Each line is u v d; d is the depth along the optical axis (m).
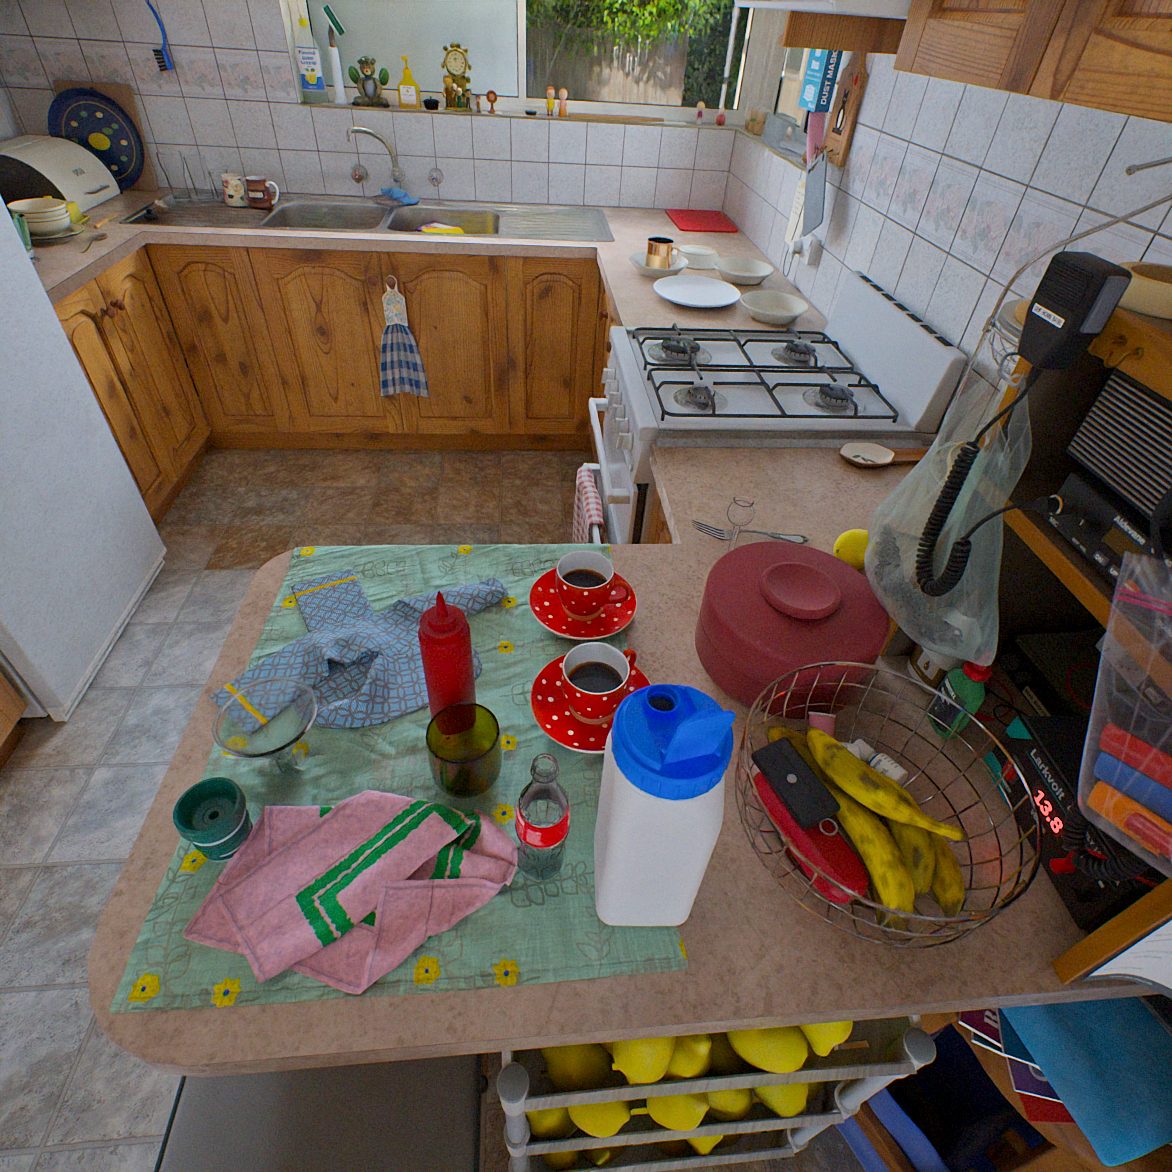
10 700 1.617
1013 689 0.886
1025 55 0.751
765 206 2.399
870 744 0.805
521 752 0.768
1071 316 0.544
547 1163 1.068
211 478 2.676
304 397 2.672
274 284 2.379
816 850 0.649
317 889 0.633
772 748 0.713
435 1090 0.794
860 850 0.645
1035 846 0.700
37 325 1.644
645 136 2.694
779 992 0.595
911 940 0.576
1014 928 0.649
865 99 1.703
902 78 1.539
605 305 2.315
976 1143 1.024
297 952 0.585
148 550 2.120
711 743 0.472
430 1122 0.771
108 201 2.470
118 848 1.532
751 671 0.799
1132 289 0.556
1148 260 0.945
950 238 1.376
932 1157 0.992
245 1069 0.552
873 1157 1.135
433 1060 0.816
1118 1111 0.662
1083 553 0.597
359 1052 0.548
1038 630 0.910
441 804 0.699
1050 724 0.720
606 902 0.598
